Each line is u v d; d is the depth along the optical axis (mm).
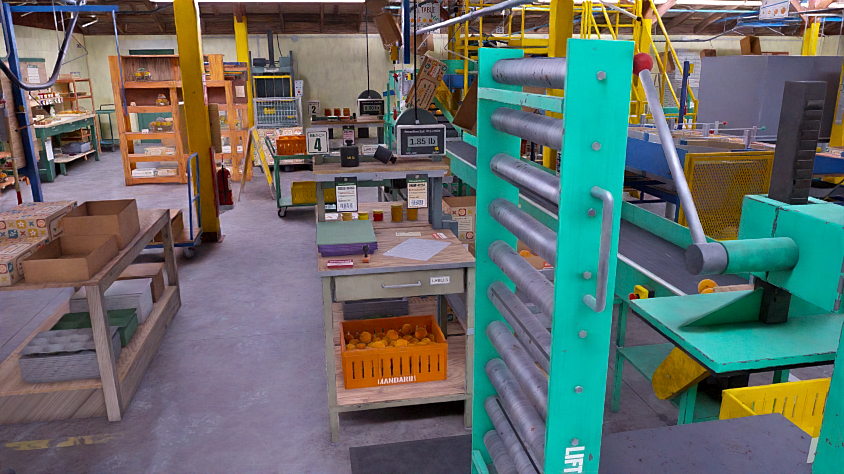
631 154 5037
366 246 2647
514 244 1312
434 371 2940
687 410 2354
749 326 1191
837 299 984
